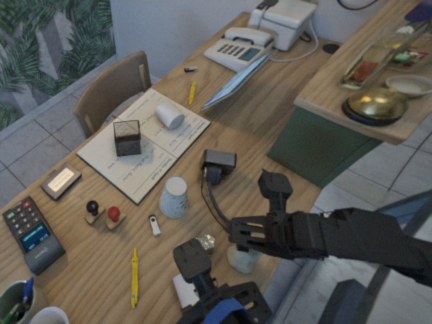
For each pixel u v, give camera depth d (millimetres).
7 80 1687
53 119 1961
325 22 1152
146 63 1159
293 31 1070
